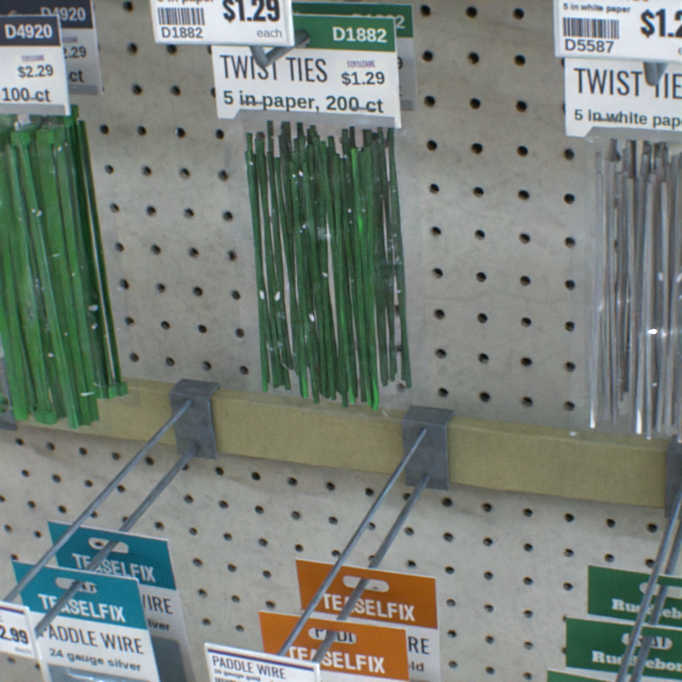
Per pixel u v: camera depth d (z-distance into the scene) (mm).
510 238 831
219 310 918
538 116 794
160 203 898
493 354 867
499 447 842
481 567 937
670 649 712
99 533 818
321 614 795
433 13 788
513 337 858
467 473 857
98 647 806
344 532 961
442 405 894
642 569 897
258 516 979
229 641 1038
